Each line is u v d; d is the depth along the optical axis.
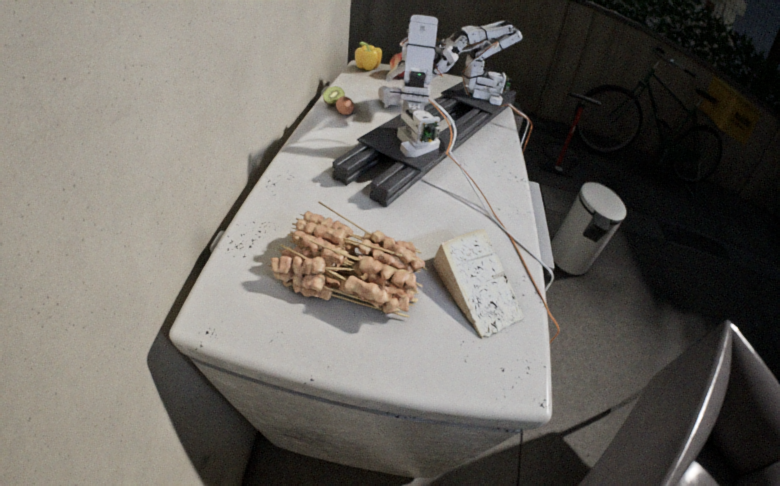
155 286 0.505
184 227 0.569
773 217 2.712
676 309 1.617
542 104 2.829
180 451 0.597
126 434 0.421
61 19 0.198
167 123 0.455
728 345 0.644
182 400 0.613
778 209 2.636
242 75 0.637
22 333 0.231
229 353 0.444
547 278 1.701
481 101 0.913
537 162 2.412
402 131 0.715
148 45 0.354
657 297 1.669
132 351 0.451
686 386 0.667
